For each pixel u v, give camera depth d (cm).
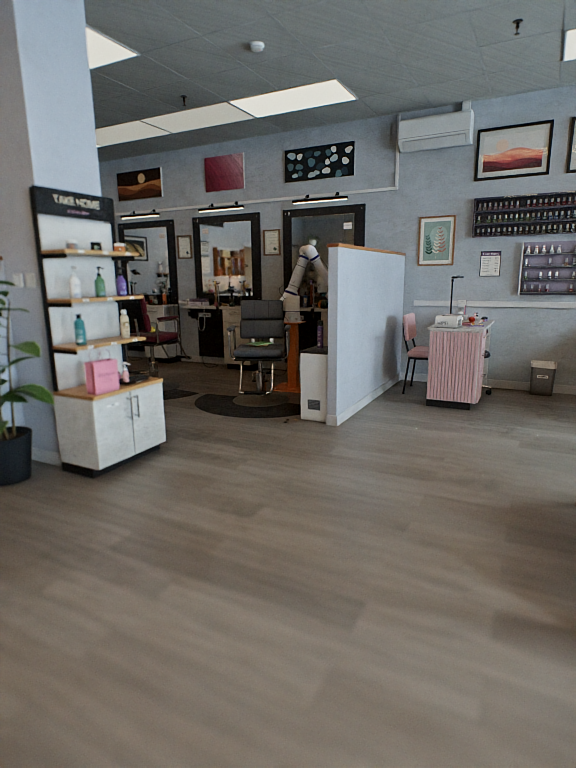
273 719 139.5
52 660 162.1
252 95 477.1
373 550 224.8
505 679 152.4
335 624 177.3
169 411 463.1
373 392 495.9
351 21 340.9
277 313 507.5
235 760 127.8
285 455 345.6
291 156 598.0
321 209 594.2
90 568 213.4
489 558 217.4
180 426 415.9
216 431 401.3
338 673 155.4
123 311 333.1
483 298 532.8
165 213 706.3
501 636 170.5
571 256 486.9
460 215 526.7
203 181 666.2
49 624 179.0
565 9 328.4
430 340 457.6
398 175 547.2
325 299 615.5
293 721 138.8
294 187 607.5
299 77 435.8
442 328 450.6
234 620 180.0
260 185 628.2
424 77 438.8
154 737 134.5
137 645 168.3
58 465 330.5
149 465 330.0
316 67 415.3
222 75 429.5
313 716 140.3
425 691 148.3
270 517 256.8
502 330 530.4
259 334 509.2
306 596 193.0
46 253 289.7
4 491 292.0
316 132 580.9
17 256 308.5
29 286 307.7
